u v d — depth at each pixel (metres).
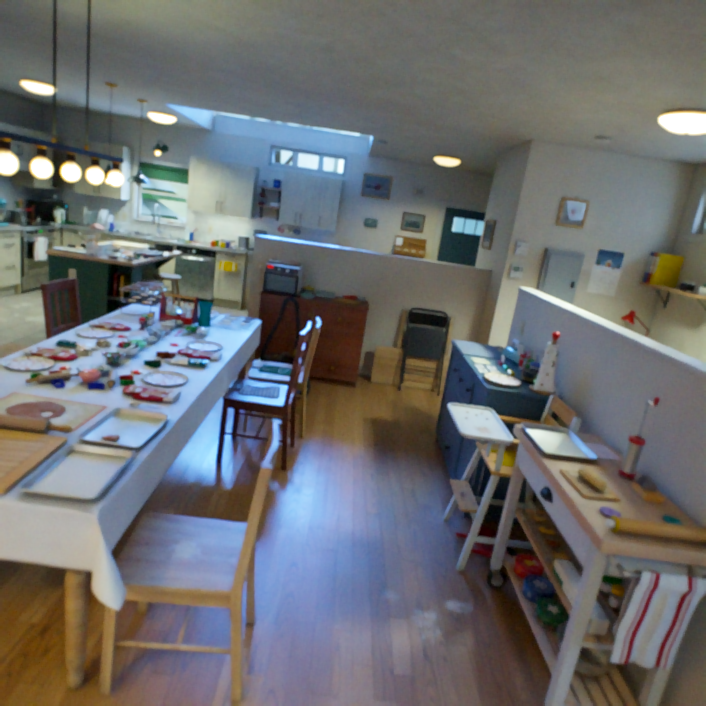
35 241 7.312
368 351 5.853
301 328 5.311
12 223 7.202
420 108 4.312
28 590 2.257
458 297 5.698
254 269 5.635
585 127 4.100
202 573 1.848
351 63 3.305
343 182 8.419
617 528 1.693
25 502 1.588
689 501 1.968
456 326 5.778
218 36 3.157
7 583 2.278
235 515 3.003
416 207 8.509
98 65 4.533
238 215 8.222
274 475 3.504
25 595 2.229
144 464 1.959
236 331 3.936
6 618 2.103
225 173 8.068
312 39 2.945
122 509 1.798
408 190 8.444
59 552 1.620
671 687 1.924
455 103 3.954
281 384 4.006
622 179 4.981
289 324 5.302
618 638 1.690
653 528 1.701
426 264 5.613
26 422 1.982
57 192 8.475
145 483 2.001
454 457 3.690
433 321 5.732
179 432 2.370
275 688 1.976
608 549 1.670
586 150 4.918
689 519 1.883
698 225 4.868
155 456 2.074
